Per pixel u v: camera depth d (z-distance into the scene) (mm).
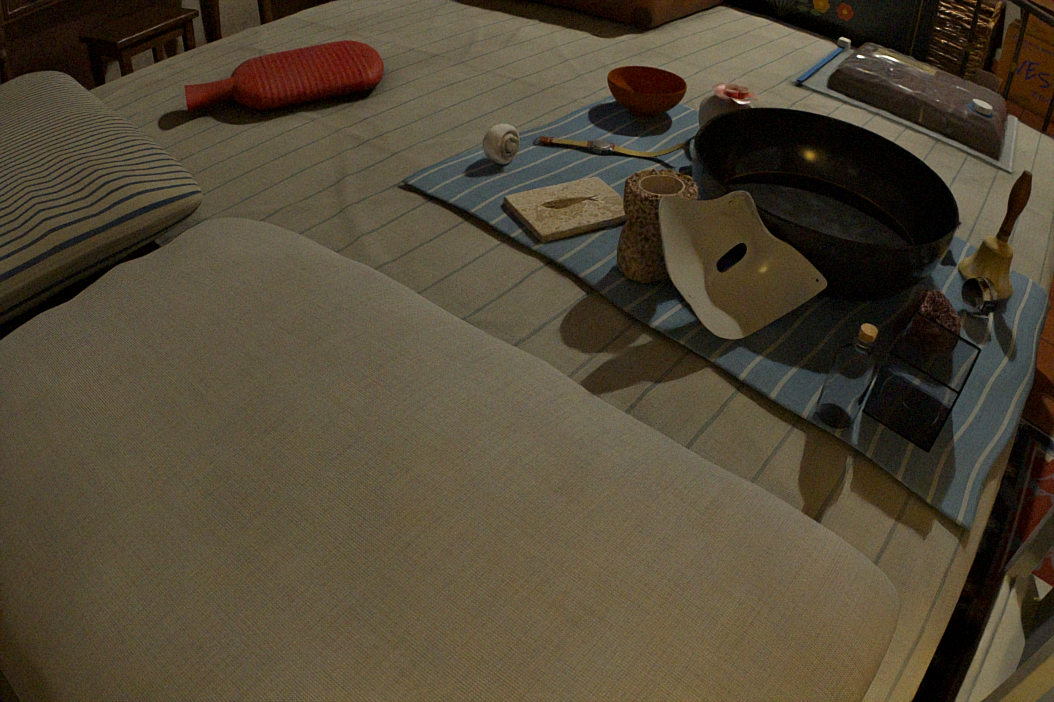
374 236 842
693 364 696
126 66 1998
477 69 1237
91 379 464
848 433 627
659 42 1390
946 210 792
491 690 329
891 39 1493
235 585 363
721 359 694
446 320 546
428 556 378
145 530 384
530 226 840
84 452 420
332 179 940
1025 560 890
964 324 751
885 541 549
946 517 564
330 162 973
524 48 1324
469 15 1479
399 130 1048
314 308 525
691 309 749
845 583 401
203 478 410
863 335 574
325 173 951
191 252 592
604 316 745
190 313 518
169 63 1314
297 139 1029
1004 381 680
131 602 353
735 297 728
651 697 333
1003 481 1317
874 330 573
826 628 373
